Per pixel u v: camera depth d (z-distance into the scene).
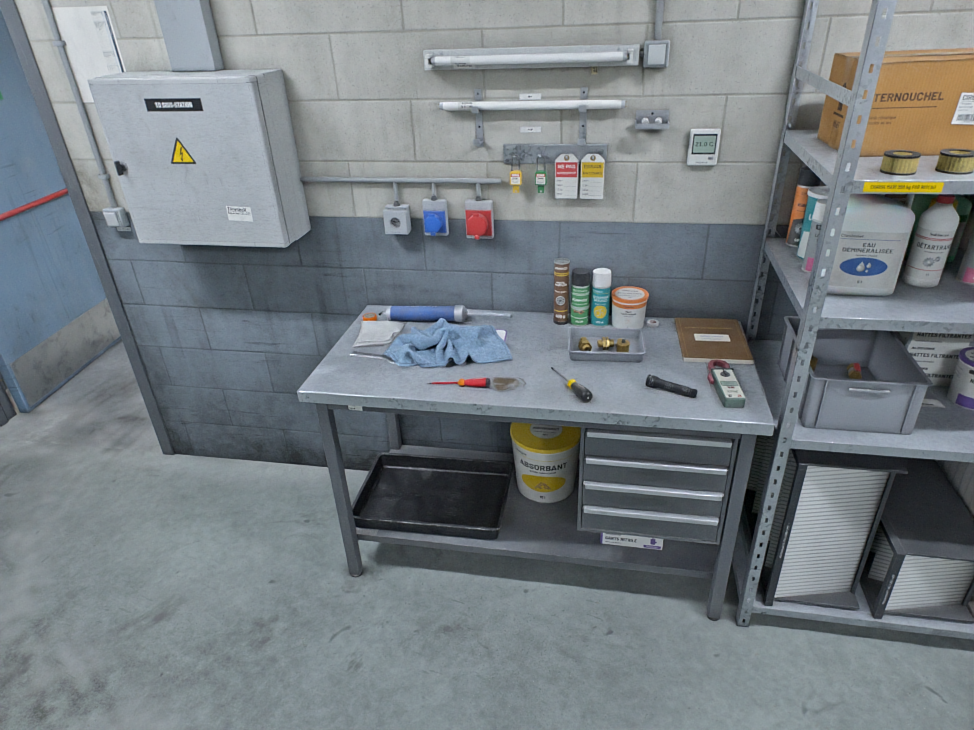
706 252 2.235
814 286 1.604
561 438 2.431
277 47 2.154
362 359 2.183
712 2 1.878
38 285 3.609
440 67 2.052
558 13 1.960
